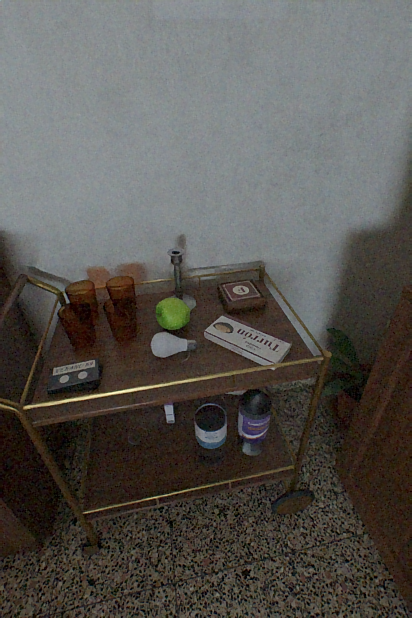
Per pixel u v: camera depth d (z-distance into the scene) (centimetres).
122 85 70.0
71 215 83.2
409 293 64.0
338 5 69.5
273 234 97.9
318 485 107.8
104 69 67.9
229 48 70.1
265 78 74.5
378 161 91.3
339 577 87.8
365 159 90.2
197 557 92.2
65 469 114.3
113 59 67.3
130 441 101.0
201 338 77.2
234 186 87.3
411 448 69.4
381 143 88.5
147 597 85.3
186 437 101.7
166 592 86.0
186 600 84.6
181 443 100.0
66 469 114.3
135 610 83.2
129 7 63.3
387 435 76.7
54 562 92.1
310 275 109.5
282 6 67.8
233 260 100.3
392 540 80.5
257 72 73.6
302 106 79.4
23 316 95.2
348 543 94.2
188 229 91.7
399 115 85.2
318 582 87.0
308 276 109.6
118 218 86.0
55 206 81.3
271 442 99.6
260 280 98.6
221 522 99.4
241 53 71.0
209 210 89.7
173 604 84.0
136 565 91.0
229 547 94.0
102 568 90.6
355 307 122.4
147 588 86.8
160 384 60.1
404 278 118.9
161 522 99.8
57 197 80.2
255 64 72.6
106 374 68.3
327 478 109.6
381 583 86.6
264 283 97.7
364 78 78.6
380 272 114.9
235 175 85.7
